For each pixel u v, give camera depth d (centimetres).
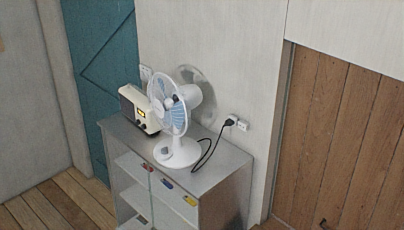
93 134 326.6
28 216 326.0
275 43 147.7
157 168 176.3
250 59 159.9
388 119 137.9
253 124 173.9
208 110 193.0
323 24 130.4
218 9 161.5
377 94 137.1
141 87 241.8
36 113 326.2
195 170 172.9
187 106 156.6
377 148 145.6
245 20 153.6
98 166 342.2
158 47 202.0
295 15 136.7
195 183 168.0
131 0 209.8
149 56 211.1
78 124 327.9
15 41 289.9
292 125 171.0
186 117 156.3
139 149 186.2
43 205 335.7
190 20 176.4
